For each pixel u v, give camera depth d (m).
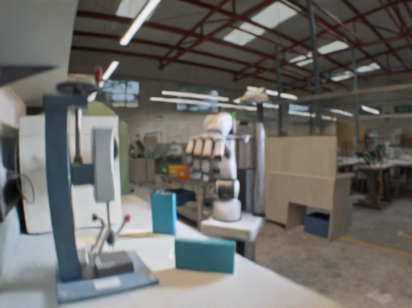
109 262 0.557
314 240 2.603
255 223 1.266
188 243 0.622
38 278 0.507
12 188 0.889
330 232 2.478
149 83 9.032
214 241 0.613
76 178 0.507
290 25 7.109
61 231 0.485
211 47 8.669
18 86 0.771
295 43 8.122
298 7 5.883
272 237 2.793
